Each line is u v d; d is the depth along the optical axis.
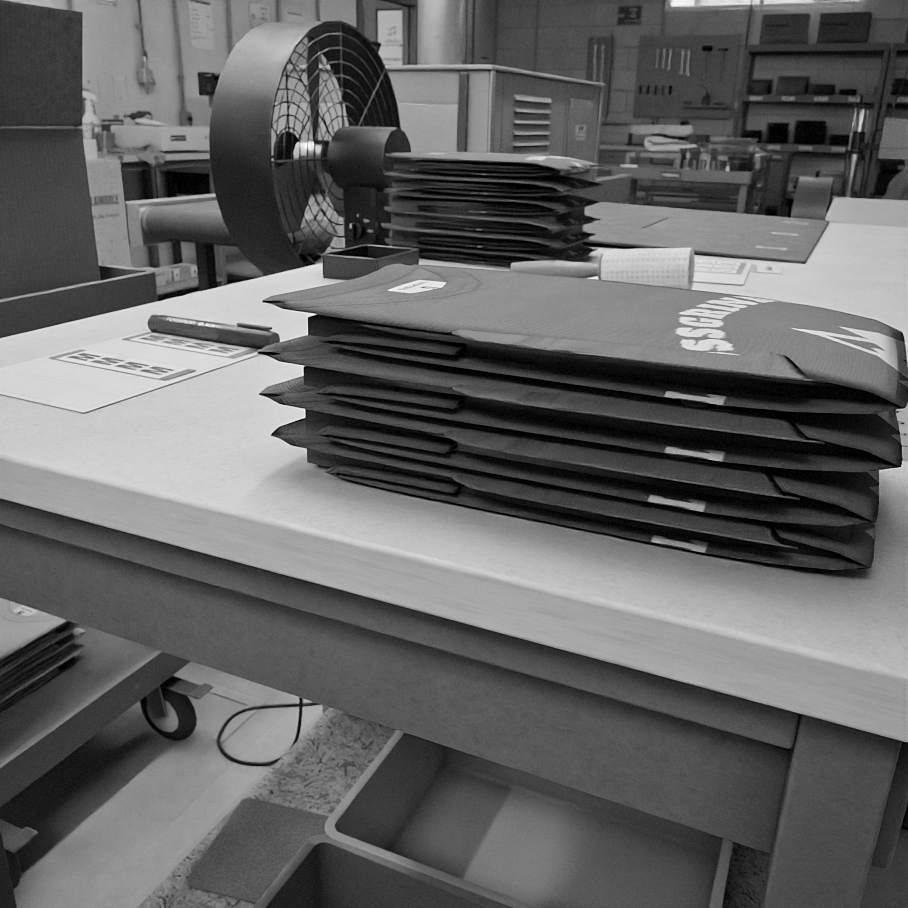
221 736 1.621
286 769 1.262
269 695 1.743
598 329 0.409
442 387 0.415
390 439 0.448
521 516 0.433
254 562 0.442
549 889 1.070
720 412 0.377
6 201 1.175
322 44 1.619
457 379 0.420
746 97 8.028
